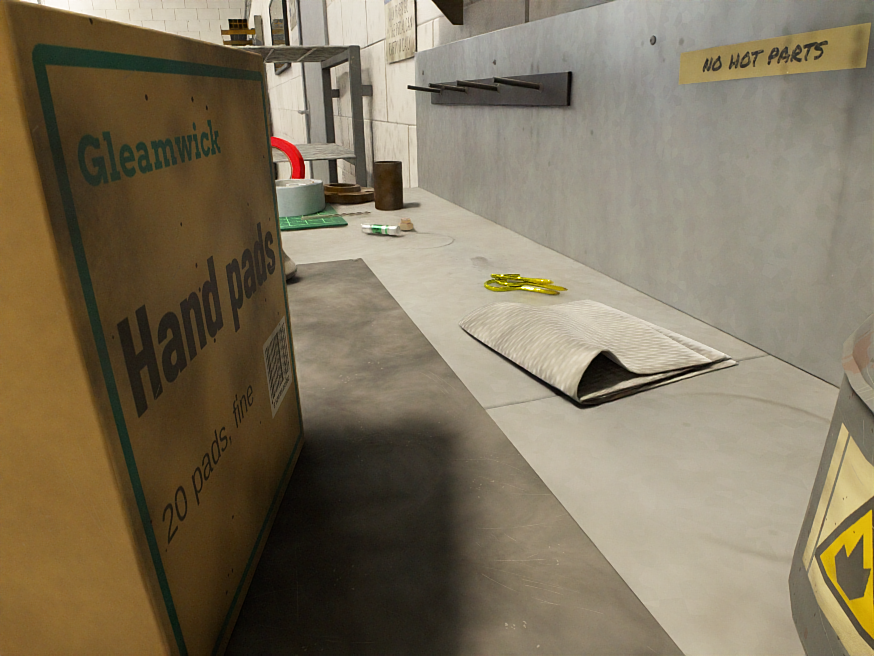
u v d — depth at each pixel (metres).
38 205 0.106
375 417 0.333
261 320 0.237
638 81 0.506
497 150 0.810
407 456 0.296
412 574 0.222
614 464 0.293
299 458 0.296
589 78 0.577
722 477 0.280
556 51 0.628
